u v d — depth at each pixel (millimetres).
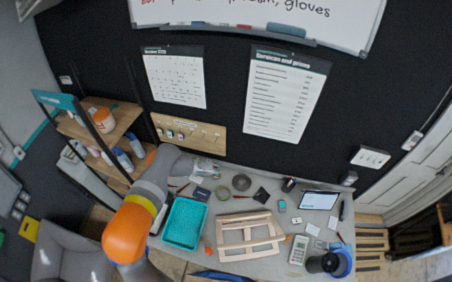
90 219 1475
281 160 972
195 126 898
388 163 778
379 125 630
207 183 1051
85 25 535
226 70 638
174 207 896
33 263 459
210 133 913
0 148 408
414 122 549
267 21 460
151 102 860
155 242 772
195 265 1381
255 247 811
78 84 835
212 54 598
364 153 729
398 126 597
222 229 794
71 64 712
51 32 549
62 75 837
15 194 521
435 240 743
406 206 1231
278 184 1079
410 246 1033
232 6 444
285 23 452
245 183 1071
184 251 764
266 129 814
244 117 790
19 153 602
